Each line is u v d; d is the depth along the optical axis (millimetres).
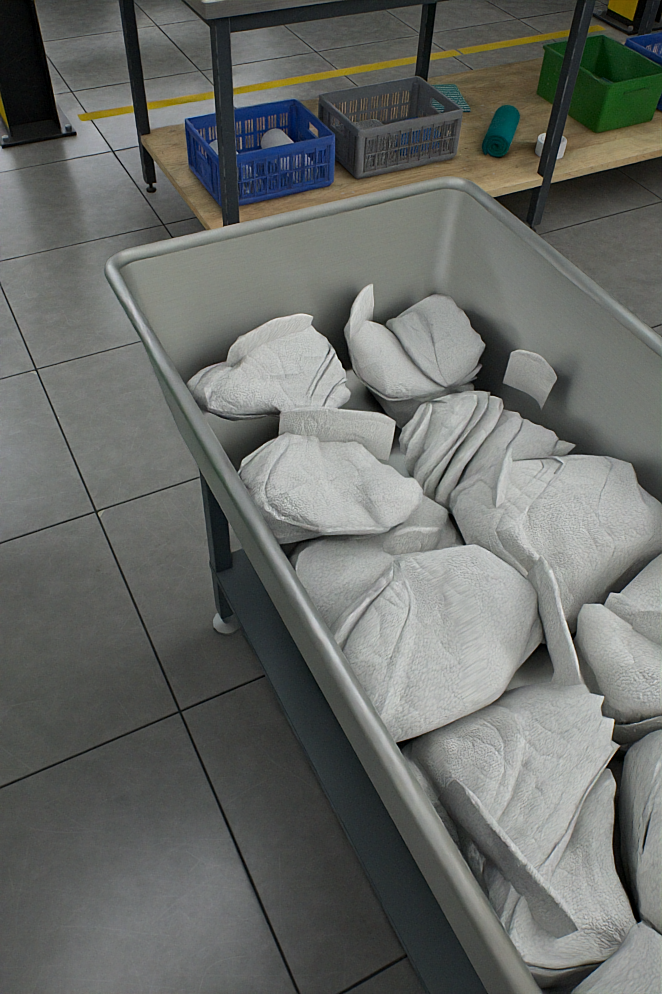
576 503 1109
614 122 3065
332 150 2644
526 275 1336
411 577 1039
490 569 1030
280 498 1120
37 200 3039
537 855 831
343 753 1436
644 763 903
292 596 841
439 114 2739
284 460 1170
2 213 2972
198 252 1290
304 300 1428
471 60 4039
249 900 1480
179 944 1430
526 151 2951
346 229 1387
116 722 1697
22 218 2954
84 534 2017
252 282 1362
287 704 1494
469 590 1016
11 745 1657
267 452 1180
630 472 1148
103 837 1544
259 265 1350
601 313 1216
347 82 3819
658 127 3116
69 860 1515
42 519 2044
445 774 908
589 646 984
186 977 1397
